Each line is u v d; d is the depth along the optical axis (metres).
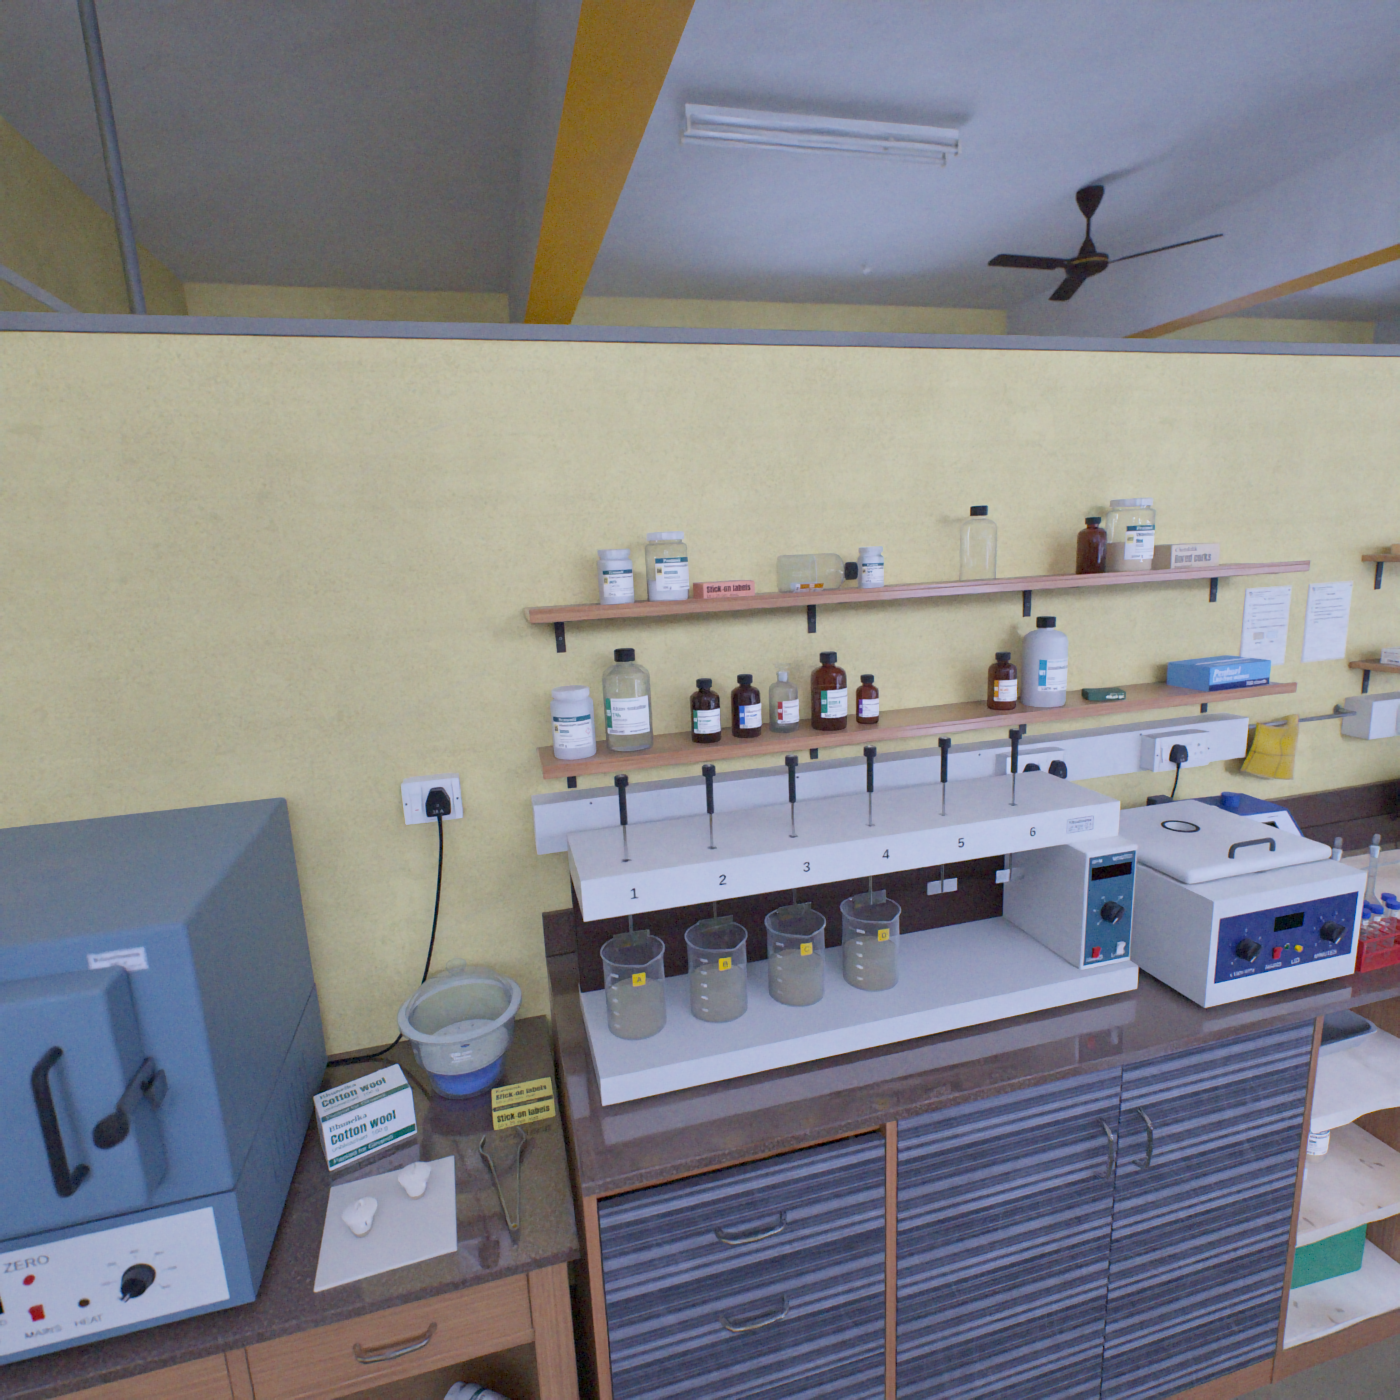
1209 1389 1.623
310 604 1.543
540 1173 1.353
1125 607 2.039
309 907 1.645
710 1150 1.187
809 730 1.741
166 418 1.427
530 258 3.513
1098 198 4.014
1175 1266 1.523
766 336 1.669
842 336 1.711
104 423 1.404
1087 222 4.076
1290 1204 1.579
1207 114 3.390
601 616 1.494
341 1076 1.633
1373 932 1.591
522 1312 1.236
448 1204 1.290
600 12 1.815
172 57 2.696
